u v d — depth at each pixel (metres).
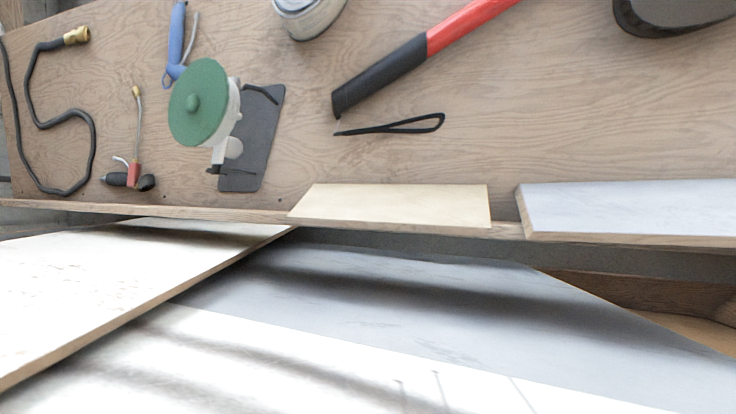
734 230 0.351
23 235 1.371
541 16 0.454
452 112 0.536
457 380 0.345
